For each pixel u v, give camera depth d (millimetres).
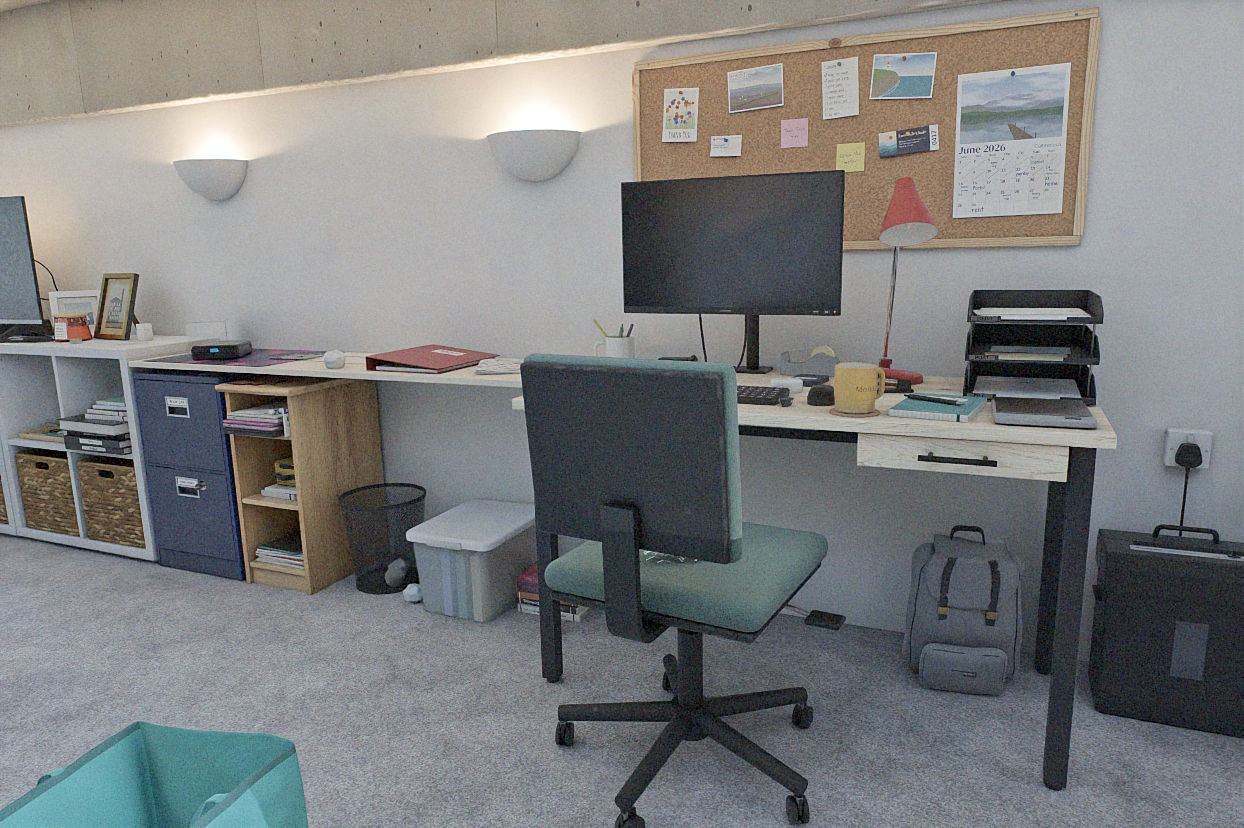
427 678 2144
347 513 2629
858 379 1644
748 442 2414
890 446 1626
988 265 2074
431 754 1821
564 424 1445
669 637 2338
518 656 2249
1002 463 1549
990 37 1972
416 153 2684
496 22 2432
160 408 2803
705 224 1998
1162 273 1930
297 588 2717
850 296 2222
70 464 3056
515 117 2519
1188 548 1875
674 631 2374
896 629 2341
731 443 1318
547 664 2096
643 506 1411
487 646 2310
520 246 2595
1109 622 1871
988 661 1955
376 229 2803
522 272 2609
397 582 2706
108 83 3110
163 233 3211
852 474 2309
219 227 3088
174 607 2614
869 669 2138
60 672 2220
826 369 2152
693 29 2208
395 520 2867
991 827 1555
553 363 1440
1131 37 1871
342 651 2300
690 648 1700
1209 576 1772
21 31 3247
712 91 2258
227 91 2888
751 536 1743
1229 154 1839
